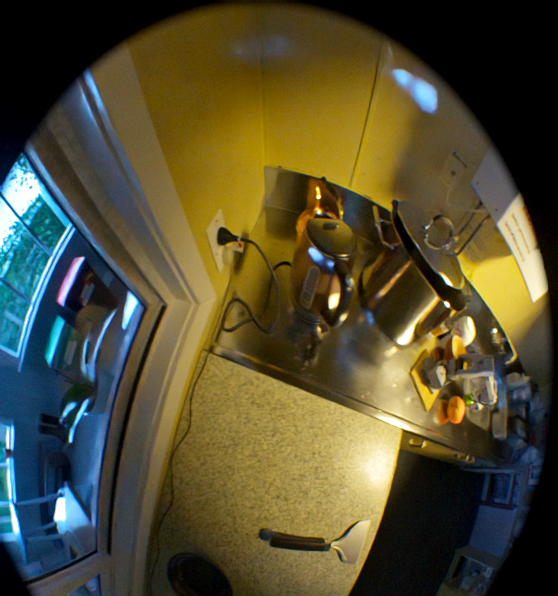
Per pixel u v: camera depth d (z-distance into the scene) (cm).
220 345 49.7
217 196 32.8
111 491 28.5
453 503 90.7
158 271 30.0
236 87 17.4
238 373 46.8
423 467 109.7
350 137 28.9
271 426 43.4
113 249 20.9
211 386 46.4
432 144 14.1
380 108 16.2
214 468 41.6
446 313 26.2
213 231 35.5
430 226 23.6
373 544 99.3
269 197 59.7
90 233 14.3
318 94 21.0
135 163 11.2
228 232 36.9
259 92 23.8
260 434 43.1
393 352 46.7
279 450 42.0
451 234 20.5
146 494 30.6
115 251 21.5
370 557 96.0
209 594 31.7
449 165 14.2
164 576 33.0
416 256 26.5
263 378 46.2
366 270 47.5
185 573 33.5
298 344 48.8
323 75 15.2
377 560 93.8
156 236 21.6
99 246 17.0
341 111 23.0
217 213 34.5
